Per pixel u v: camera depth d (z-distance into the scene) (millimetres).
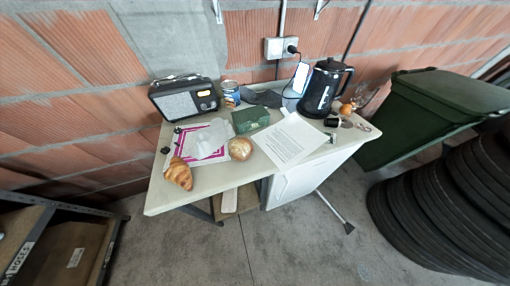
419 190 777
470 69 1724
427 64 1282
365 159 1330
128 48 495
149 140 826
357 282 860
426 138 865
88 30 433
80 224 798
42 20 391
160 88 488
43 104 529
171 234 1022
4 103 491
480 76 2050
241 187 974
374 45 887
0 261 524
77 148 709
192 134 540
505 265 530
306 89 574
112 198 1131
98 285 772
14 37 395
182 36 508
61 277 674
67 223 745
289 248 972
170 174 375
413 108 882
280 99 693
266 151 485
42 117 558
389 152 1093
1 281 494
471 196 574
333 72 470
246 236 1018
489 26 1175
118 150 802
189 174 389
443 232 673
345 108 609
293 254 950
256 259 930
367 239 1012
